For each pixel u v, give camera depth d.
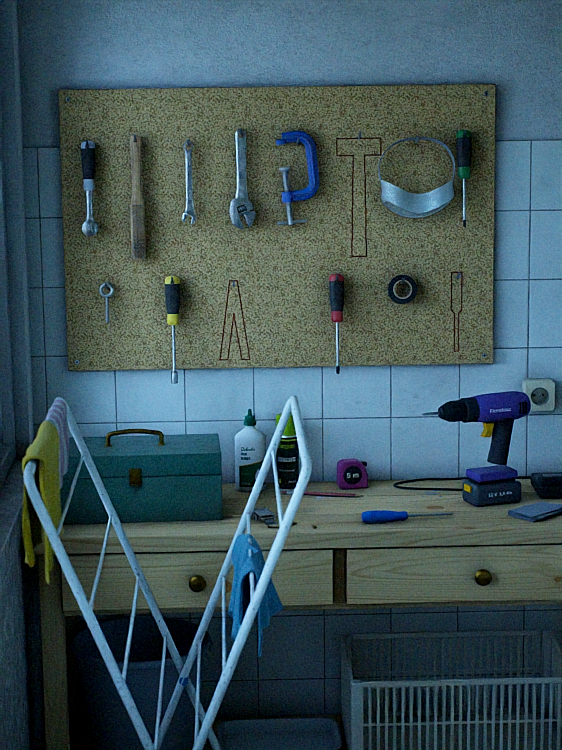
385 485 3.825
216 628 3.927
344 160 3.719
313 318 3.782
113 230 3.731
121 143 3.697
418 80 3.717
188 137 3.699
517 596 3.522
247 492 3.781
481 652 3.913
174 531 3.493
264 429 3.844
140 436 3.698
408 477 3.876
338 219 3.743
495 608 3.940
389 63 3.708
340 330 3.789
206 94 3.683
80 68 3.689
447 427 3.857
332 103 3.696
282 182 3.724
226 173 3.716
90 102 3.678
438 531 3.484
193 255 3.747
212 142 3.703
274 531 3.485
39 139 3.714
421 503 3.677
